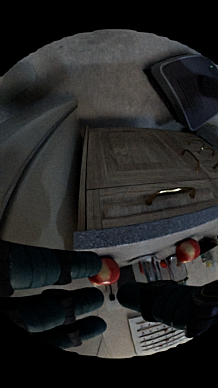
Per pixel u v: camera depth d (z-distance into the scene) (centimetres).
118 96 69.0
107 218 28.4
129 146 53.9
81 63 44.6
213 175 42.3
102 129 70.6
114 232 21.6
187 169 43.4
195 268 64.5
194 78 37.5
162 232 21.6
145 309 6.2
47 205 21.9
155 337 31.0
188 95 47.8
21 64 17.1
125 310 49.4
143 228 22.2
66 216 34.1
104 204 31.9
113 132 68.7
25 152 14.3
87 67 48.2
